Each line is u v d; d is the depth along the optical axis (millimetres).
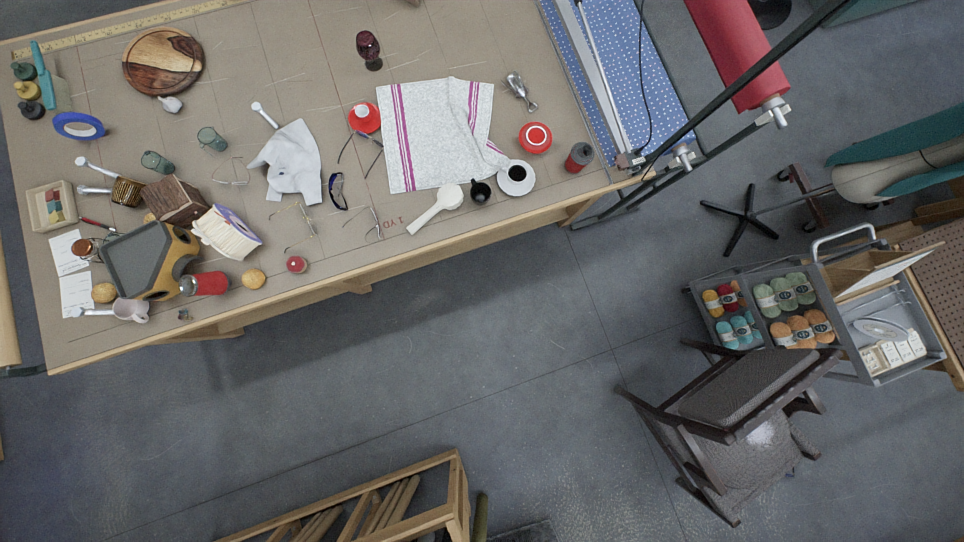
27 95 1305
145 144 1315
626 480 2052
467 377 2103
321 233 1291
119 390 2013
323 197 1312
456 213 1324
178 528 1921
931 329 1339
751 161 2393
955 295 1350
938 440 2161
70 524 1902
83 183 1283
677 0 2563
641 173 1372
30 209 1233
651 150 1394
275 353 2079
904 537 2068
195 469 1968
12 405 1979
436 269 2193
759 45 1182
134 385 2021
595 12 1478
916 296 1359
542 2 1477
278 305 1905
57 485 1928
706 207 2330
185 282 1119
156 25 1389
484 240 2007
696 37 2523
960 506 2108
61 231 1254
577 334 2168
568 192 1355
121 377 2024
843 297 1370
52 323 1206
